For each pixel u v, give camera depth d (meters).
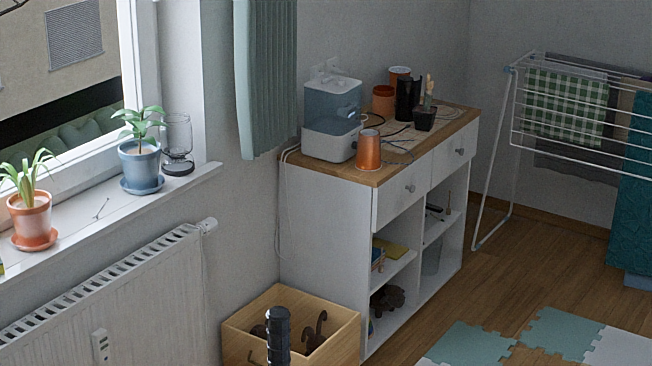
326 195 3.064
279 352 1.704
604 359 3.344
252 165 3.011
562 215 4.309
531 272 3.941
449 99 4.240
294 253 3.251
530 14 4.019
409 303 3.553
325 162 3.054
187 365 2.833
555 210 4.321
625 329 3.539
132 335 2.554
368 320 3.193
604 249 4.127
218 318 3.074
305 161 3.060
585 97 3.584
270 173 3.115
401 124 3.367
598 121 3.560
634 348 3.405
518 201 4.419
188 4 2.595
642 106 3.442
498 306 3.696
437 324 3.578
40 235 2.278
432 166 3.267
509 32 4.111
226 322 3.065
